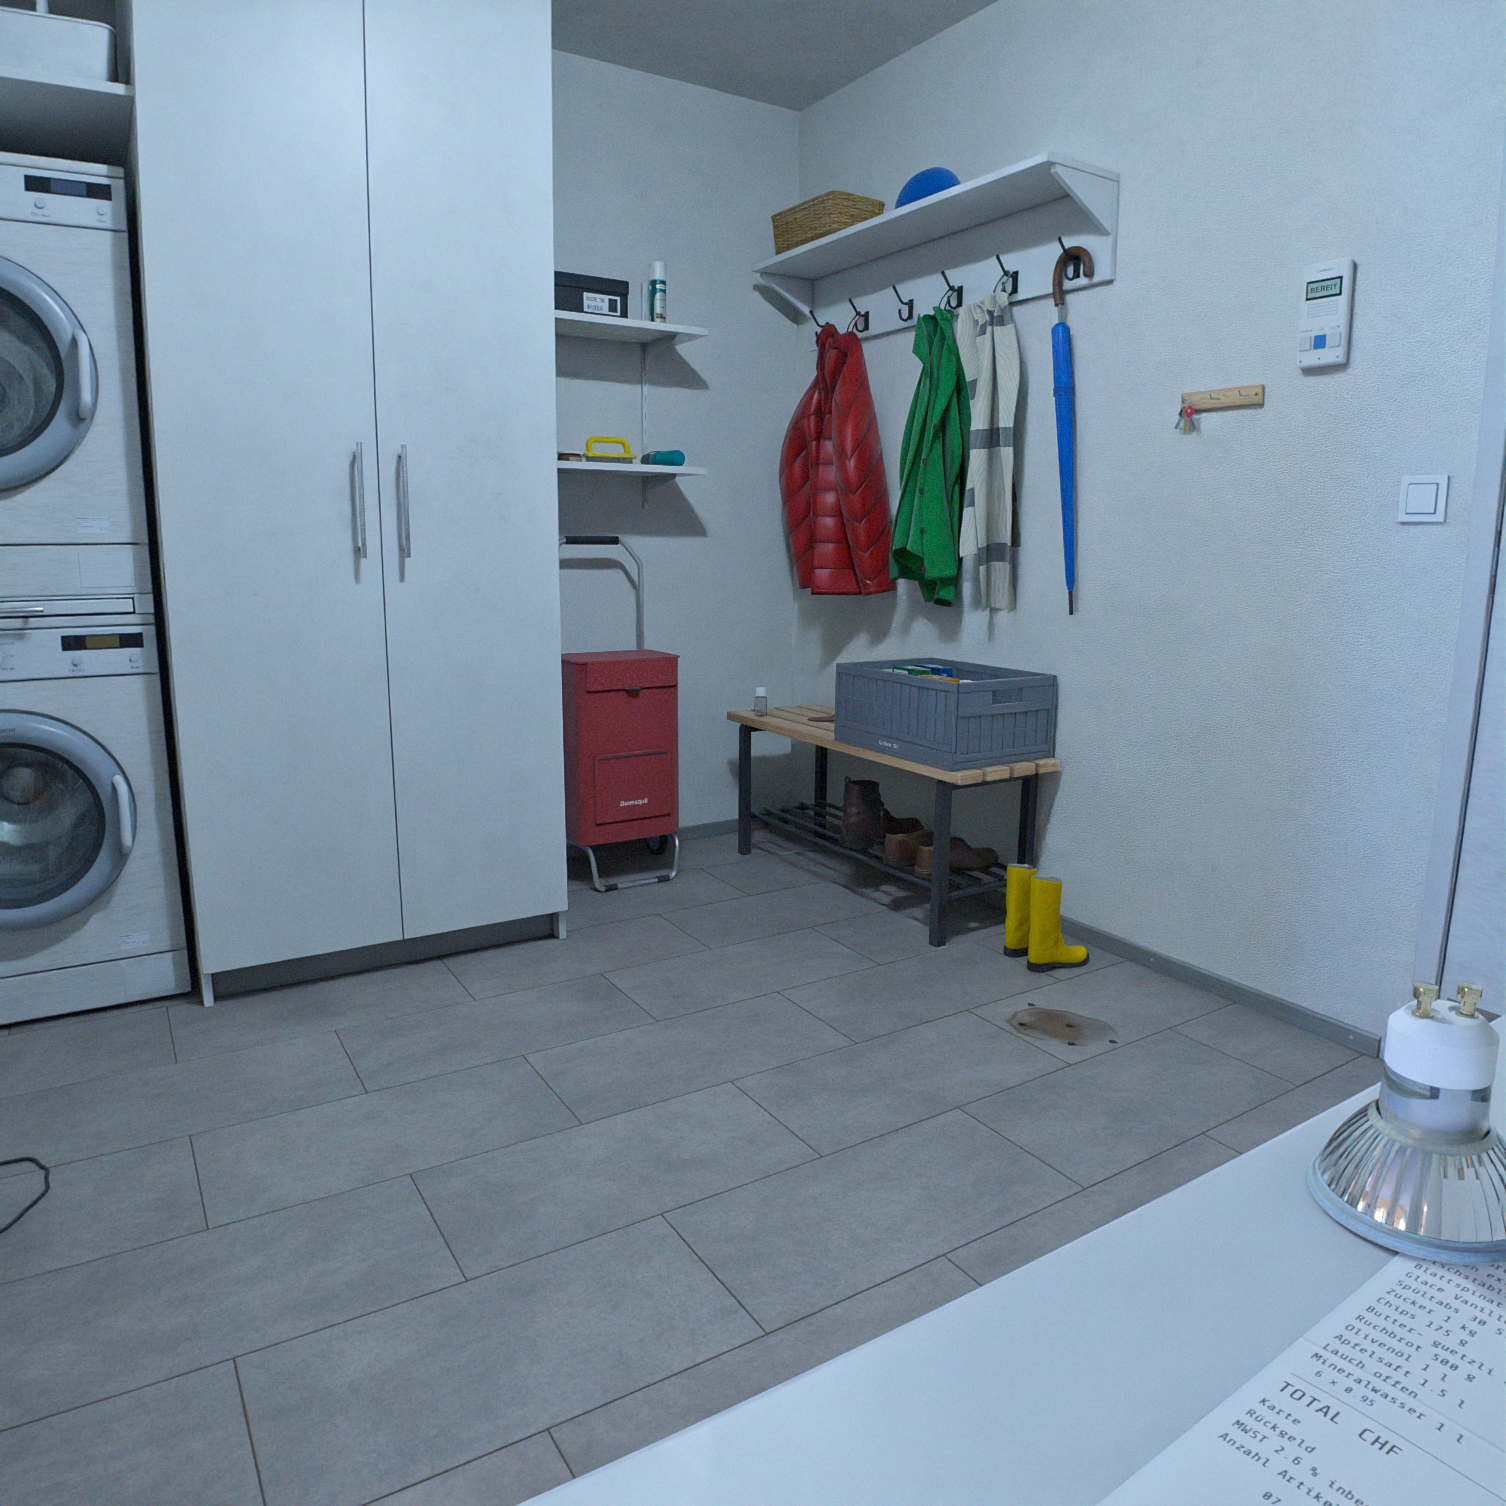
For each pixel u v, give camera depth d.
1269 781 2.253
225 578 2.140
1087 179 2.365
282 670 2.228
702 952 2.638
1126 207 2.411
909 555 2.982
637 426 3.305
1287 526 2.163
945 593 2.909
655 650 3.467
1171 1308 0.207
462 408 2.339
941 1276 1.463
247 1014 2.246
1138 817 2.556
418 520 2.329
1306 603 2.145
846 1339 1.341
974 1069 2.057
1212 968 2.415
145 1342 1.299
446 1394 1.238
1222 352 2.247
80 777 2.113
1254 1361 0.192
